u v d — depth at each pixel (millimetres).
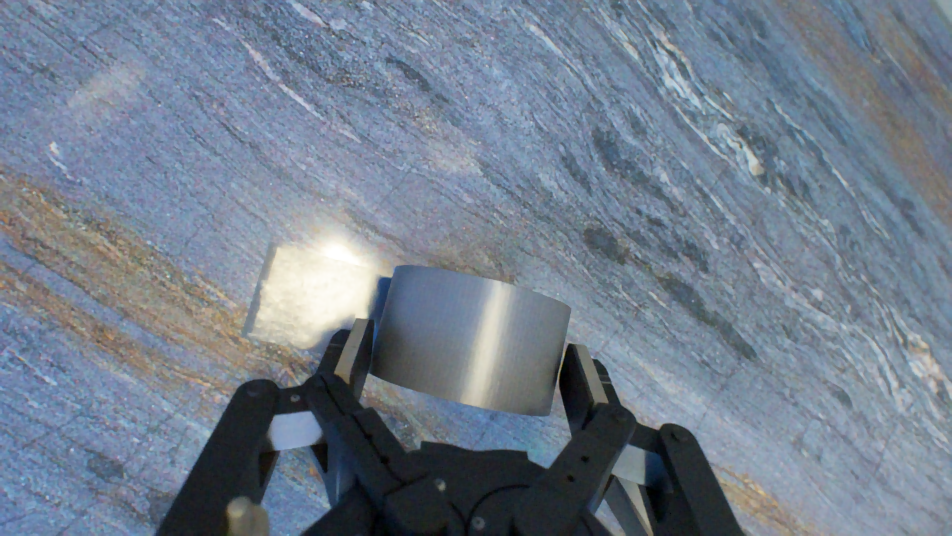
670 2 317
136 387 205
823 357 345
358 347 171
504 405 175
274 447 147
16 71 198
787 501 325
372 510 115
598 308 284
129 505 202
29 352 194
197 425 212
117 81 210
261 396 141
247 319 221
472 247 260
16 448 191
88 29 207
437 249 253
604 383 180
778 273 335
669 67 313
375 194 244
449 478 126
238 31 227
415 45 256
